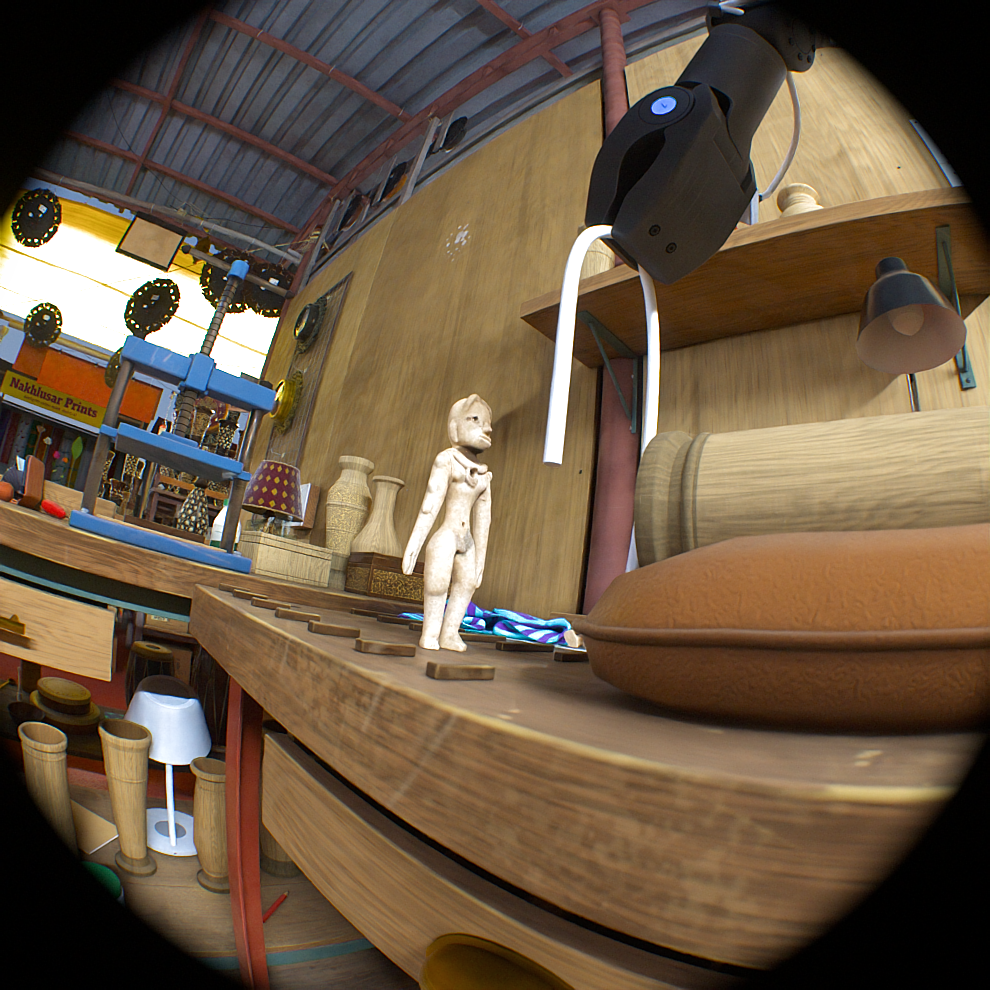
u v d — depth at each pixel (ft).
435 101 7.557
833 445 0.596
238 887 1.132
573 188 3.754
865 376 1.831
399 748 0.521
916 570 0.331
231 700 1.368
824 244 1.569
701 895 0.247
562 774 0.370
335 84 7.414
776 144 2.366
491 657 1.050
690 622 0.484
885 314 1.128
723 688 0.437
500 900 0.486
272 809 0.916
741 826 0.253
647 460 0.794
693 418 2.509
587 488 2.903
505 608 3.100
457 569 1.136
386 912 0.577
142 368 1.838
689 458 0.752
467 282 4.476
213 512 8.524
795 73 2.258
